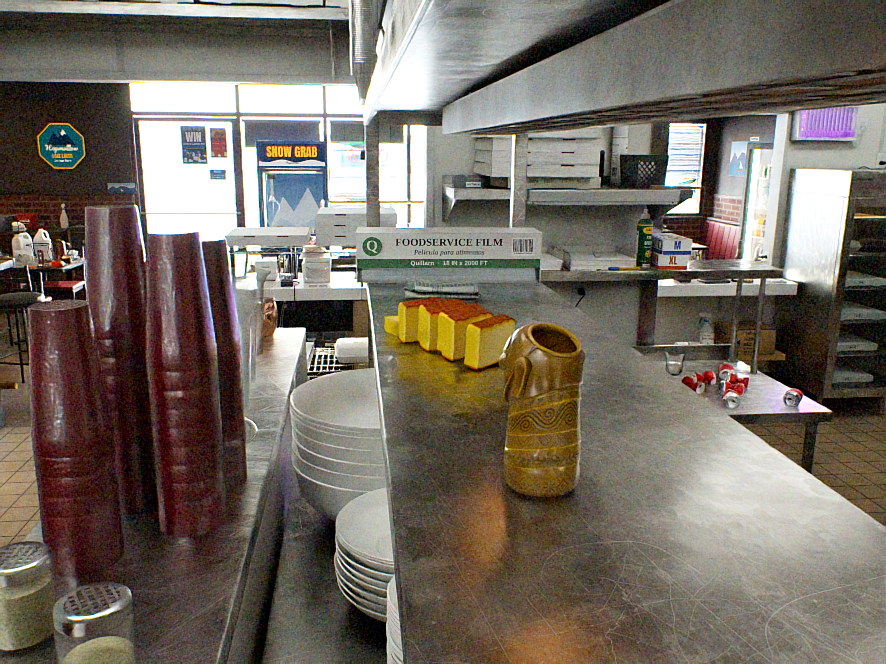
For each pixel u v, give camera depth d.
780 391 3.177
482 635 0.549
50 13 2.834
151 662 0.731
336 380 1.443
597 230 3.489
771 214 5.802
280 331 2.051
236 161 9.233
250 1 2.682
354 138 9.308
